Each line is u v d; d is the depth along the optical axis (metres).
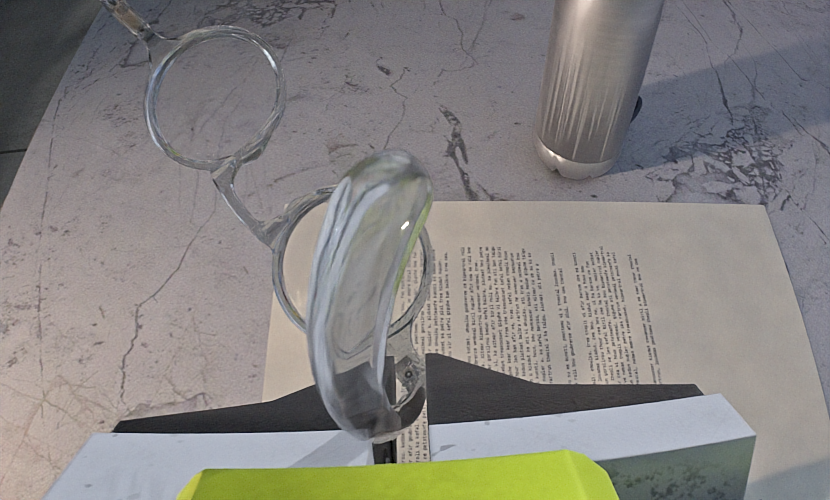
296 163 0.566
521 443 0.071
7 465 0.406
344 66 0.640
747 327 0.473
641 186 0.552
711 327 0.474
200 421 0.085
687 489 0.068
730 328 0.473
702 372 0.453
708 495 0.068
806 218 0.535
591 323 0.477
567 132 0.501
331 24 0.682
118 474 0.068
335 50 0.655
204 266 0.506
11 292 0.491
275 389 0.448
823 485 0.397
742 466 0.067
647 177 0.558
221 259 0.510
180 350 0.464
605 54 0.428
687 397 0.082
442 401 0.091
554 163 0.535
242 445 0.074
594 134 0.493
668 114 0.606
